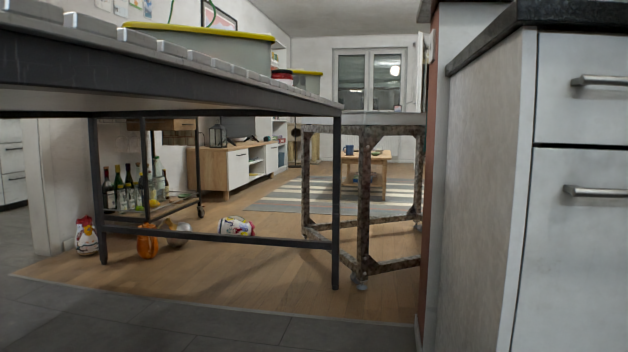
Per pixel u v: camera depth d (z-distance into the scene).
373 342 1.251
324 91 6.994
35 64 0.210
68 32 0.222
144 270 1.834
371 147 1.545
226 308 1.474
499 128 0.544
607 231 0.460
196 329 1.315
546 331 0.492
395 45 6.658
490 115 0.594
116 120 2.393
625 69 0.429
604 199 0.455
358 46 6.772
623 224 0.455
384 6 5.020
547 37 0.441
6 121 2.861
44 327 1.255
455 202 0.870
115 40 0.267
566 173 0.460
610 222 0.457
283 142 5.583
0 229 2.416
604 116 0.442
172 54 0.342
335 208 1.597
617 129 0.441
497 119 0.555
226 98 0.481
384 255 2.087
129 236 2.378
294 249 2.176
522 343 0.500
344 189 4.106
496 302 0.524
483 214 0.620
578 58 0.438
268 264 1.944
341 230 2.564
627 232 0.455
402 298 1.573
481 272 0.616
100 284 1.650
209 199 3.556
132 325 1.320
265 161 4.447
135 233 1.812
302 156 2.197
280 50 5.562
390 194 3.837
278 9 5.198
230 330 1.316
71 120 2.092
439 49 0.986
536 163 0.465
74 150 2.126
